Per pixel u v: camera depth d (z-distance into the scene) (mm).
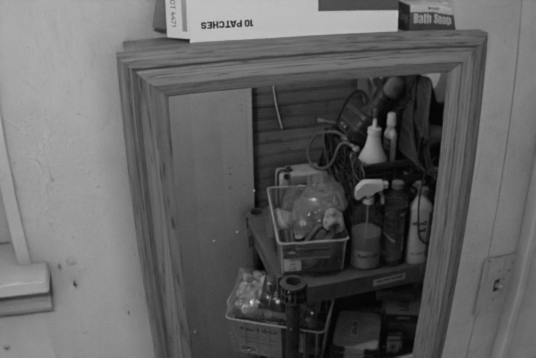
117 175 701
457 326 968
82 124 664
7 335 747
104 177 697
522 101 816
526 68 795
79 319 766
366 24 639
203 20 610
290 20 624
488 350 1023
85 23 620
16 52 610
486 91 792
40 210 691
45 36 613
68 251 723
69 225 709
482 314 975
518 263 927
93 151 681
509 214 897
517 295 938
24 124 645
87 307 762
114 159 692
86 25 621
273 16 620
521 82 802
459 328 972
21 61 616
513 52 779
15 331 748
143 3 629
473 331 987
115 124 675
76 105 654
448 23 649
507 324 969
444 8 642
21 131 647
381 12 636
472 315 968
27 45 611
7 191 666
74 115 658
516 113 821
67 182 687
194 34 614
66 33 618
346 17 632
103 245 732
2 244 757
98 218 716
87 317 768
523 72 796
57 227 706
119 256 744
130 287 767
